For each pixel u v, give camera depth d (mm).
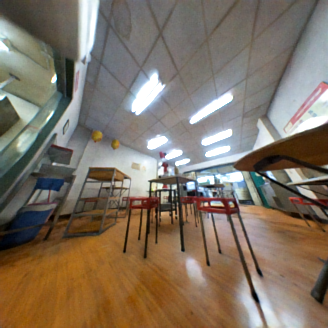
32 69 1870
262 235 1188
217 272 613
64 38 156
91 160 3020
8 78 2043
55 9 134
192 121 2925
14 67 1873
